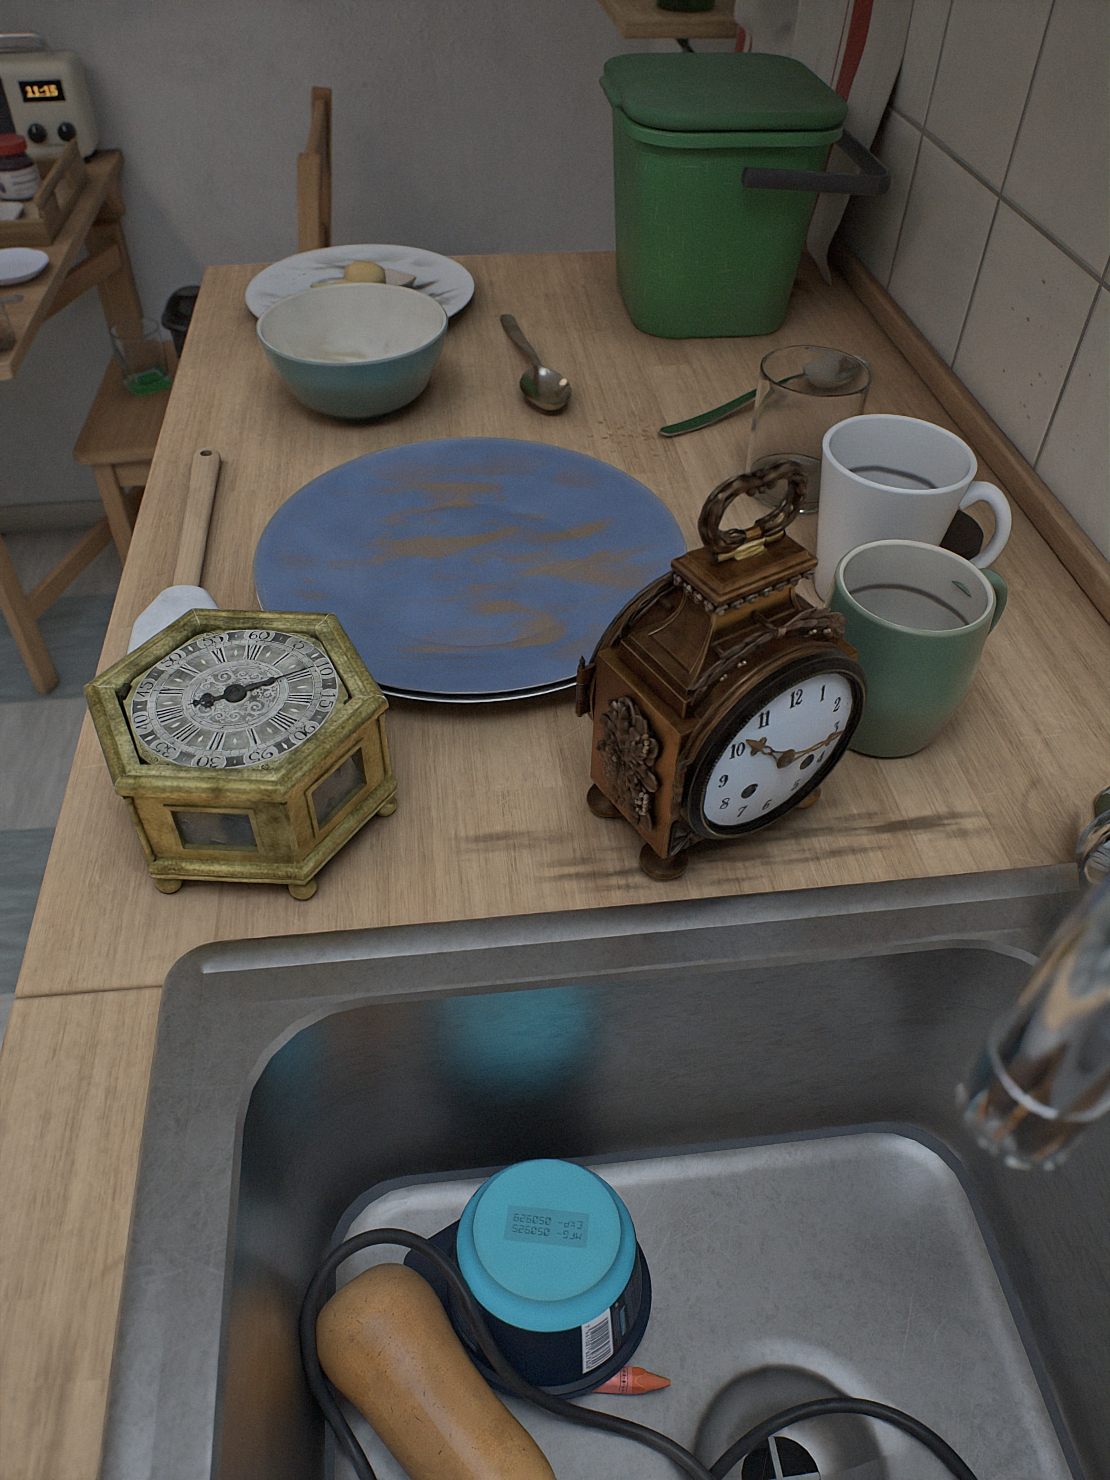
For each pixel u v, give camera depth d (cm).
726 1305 52.6
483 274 100.7
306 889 49.4
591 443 79.2
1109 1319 45.8
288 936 48.2
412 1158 55.7
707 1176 56.9
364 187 188.8
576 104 183.3
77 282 176.9
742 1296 52.9
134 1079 43.5
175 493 73.8
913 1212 55.7
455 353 89.1
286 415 81.5
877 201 95.3
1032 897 50.4
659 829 48.7
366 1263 53.5
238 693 48.4
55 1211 39.7
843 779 55.9
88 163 173.7
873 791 55.3
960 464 61.0
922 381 87.1
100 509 225.8
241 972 46.9
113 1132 41.9
